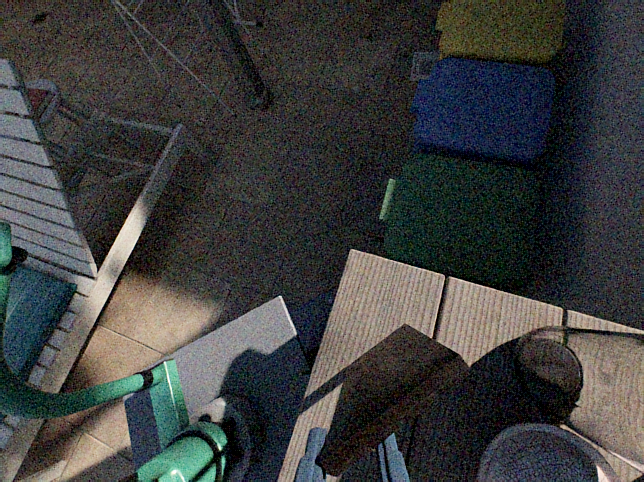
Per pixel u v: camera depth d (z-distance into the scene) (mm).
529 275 585
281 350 482
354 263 315
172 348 1197
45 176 834
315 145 1416
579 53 876
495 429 247
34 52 2108
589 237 605
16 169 868
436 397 262
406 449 253
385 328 288
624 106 610
